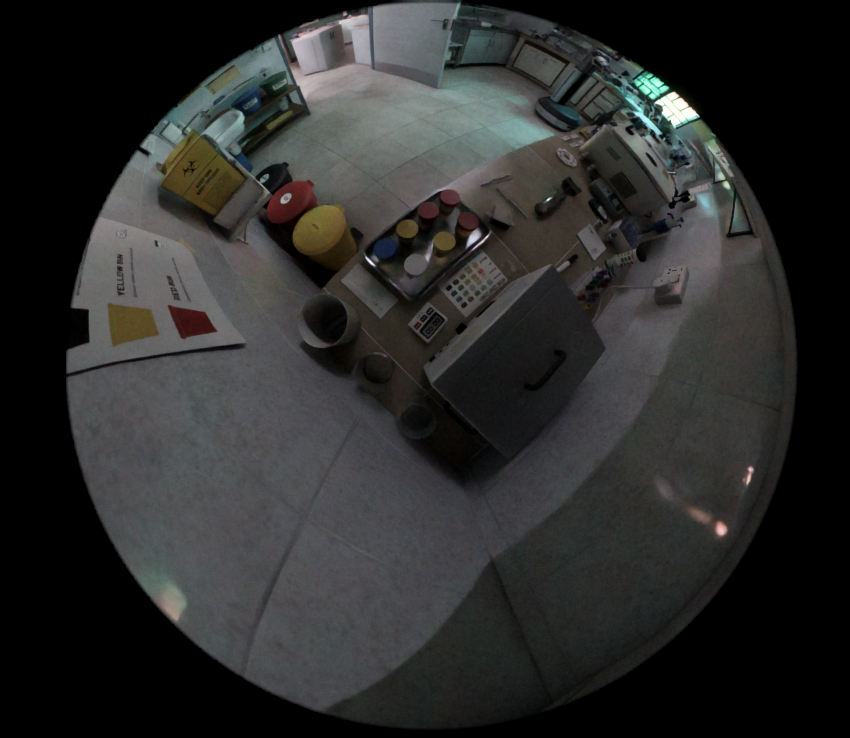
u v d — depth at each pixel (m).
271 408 0.204
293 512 0.131
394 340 0.509
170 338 0.109
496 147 1.226
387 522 0.210
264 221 1.128
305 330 0.384
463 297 0.510
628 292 0.503
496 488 0.420
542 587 0.176
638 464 0.213
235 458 0.121
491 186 0.476
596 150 0.393
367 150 1.144
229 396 0.157
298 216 0.865
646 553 0.107
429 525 0.262
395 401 0.528
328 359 0.466
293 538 0.111
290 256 1.031
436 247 0.428
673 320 0.291
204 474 0.085
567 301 0.338
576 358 0.354
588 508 0.233
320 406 0.299
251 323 0.277
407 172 1.213
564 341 0.347
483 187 0.474
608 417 0.326
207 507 0.070
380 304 0.491
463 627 0.114
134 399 0.051
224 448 0.117
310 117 0.975
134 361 0.060
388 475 0.301
